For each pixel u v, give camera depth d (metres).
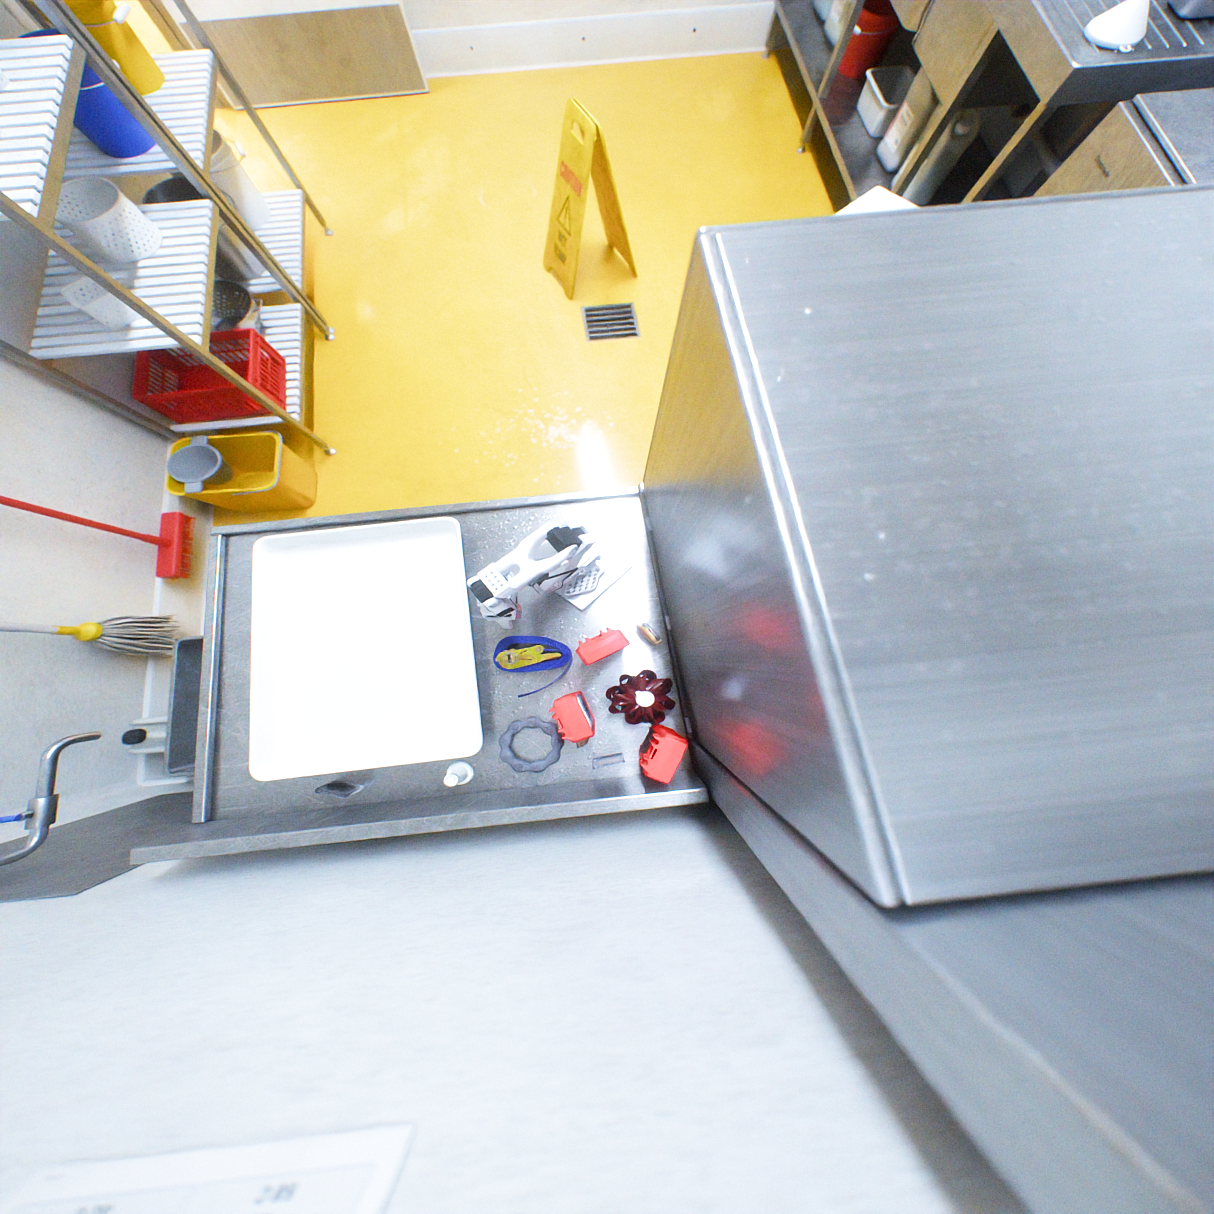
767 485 0.279
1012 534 0.269
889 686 0.247
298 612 0.755
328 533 0.749
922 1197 0.190
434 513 0.788
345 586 0.765
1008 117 1.820
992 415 0.289
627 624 0.747
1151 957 0.179
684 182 2.160
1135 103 1.037
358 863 0.605
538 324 1.961
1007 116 1.823
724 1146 0.217
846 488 0.277
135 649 1.313
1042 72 1.111
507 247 2.070
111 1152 0.245
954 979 0.178
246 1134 0.247
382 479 1.781
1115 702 0.244
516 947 0.388
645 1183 0.205
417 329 1.960
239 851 0.578
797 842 0.314
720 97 2.304
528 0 2.142
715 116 2.270
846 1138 0.215
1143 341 0.302
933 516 0.272
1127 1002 0.159
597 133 1.453
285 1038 0.313
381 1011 0.329
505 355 1.922
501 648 0.701
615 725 0.707
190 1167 0.230
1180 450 0.281
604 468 1.784
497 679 0.727
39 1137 0.258
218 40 2.053
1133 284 0.314
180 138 1.347
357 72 2.214
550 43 2.288
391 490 1.769
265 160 2.222
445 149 2.230
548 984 0.339
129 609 1.410
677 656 0.720
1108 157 1.084
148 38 2.460
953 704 0.245
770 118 2.263
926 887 0.223
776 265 0.321
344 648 0.739
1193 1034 0.145
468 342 1.940
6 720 1.084
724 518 0.371
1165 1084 0.131
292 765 0.689
